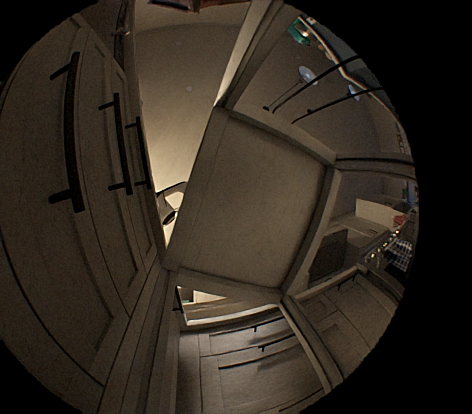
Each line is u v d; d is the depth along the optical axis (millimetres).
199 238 417
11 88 52
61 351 89
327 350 184
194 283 399
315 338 228
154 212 543
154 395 102
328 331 391
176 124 2498
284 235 417
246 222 410
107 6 151
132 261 362
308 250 387
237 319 628
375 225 1370
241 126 369
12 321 51
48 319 97
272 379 306
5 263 70
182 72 2312
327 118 2398
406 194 1379
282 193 397
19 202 98
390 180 2165
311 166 383
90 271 199
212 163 349
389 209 1086
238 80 211
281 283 445
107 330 185
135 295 314
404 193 1483
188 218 370
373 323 238
